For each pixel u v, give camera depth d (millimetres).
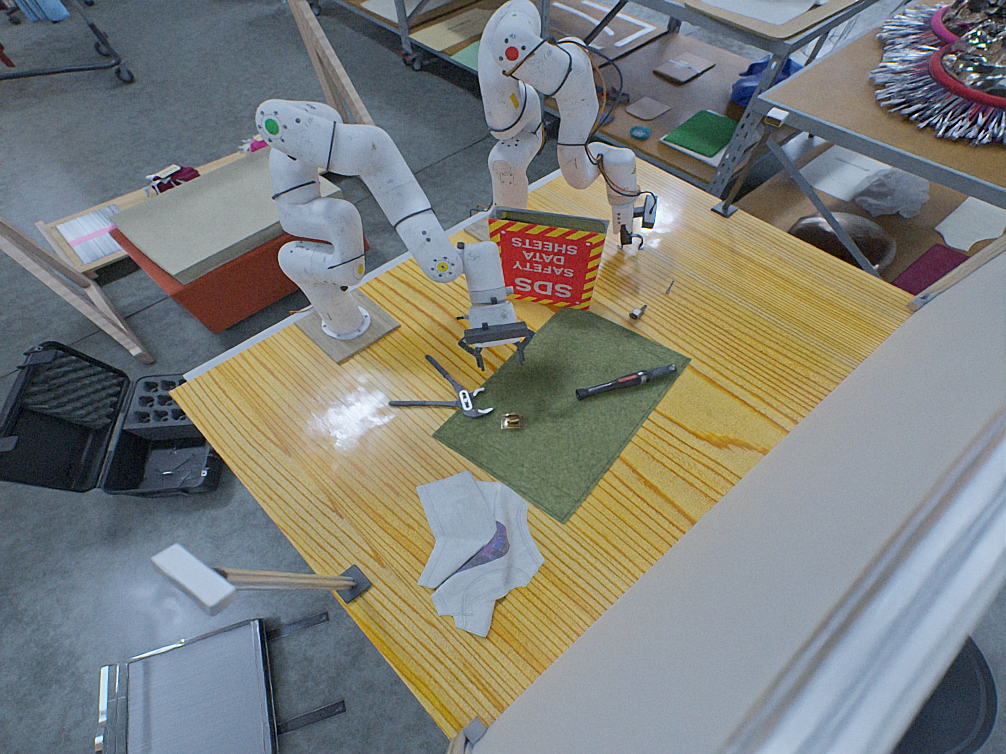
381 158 816
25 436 1515
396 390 1178
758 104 1572
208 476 1745
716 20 1825
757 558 522
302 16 1957
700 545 793
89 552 1710
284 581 644
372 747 1421
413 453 1094
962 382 521
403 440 1110
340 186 2712
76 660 1544
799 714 215
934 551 250
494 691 861
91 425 1708
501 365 1207
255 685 1484
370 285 1352
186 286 1862
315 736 1436
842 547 391
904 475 422
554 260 1128
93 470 1661
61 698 1494
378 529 1008
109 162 2832
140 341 2156
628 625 698
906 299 1307
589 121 1055
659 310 1296
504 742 670
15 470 1471
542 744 538
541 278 1204
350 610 930
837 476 559
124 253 2314
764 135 1244
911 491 385
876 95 1551
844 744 210
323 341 1237
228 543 1719
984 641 1550
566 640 900
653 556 975
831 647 233
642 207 1269
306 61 3394
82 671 1529
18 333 2204
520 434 1111
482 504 1021
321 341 1237
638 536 996
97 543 1725
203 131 2984
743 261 1385
